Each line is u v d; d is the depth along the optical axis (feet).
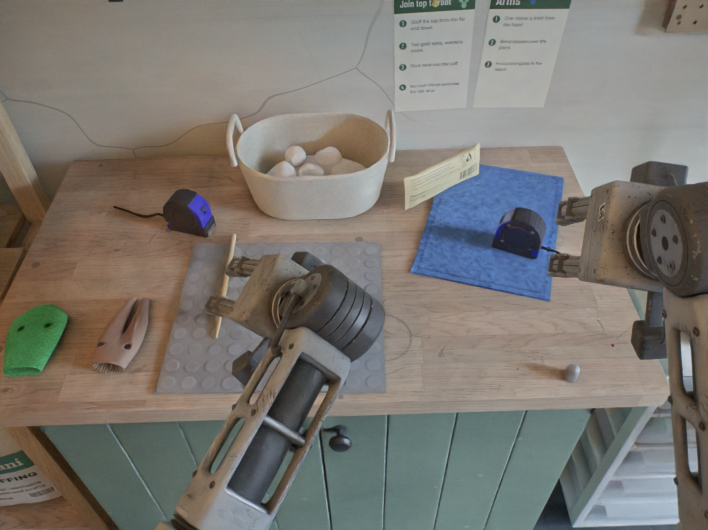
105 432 2.914
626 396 2.488
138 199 3.387
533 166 3.534
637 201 1.509
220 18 3.141
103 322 2.783
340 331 1.725
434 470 3.299
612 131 3.703
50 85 3.387
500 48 3.296
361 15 3.149
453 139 3.715
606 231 1.519
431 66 3.362
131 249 3.112
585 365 2.578
